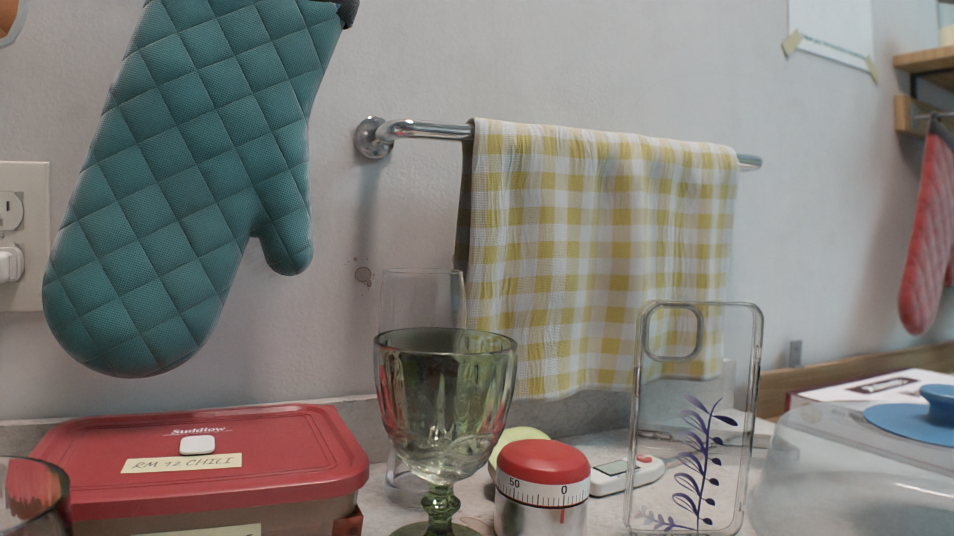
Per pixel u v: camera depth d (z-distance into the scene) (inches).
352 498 14.00
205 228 15.22
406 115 20.04
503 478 14.46
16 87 15.89
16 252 15.80
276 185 15.81
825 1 27.51
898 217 31.15
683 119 24.39
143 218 14.69
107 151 14.40
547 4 21.66
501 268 18.89
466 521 15.72
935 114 28.71
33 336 16.55
